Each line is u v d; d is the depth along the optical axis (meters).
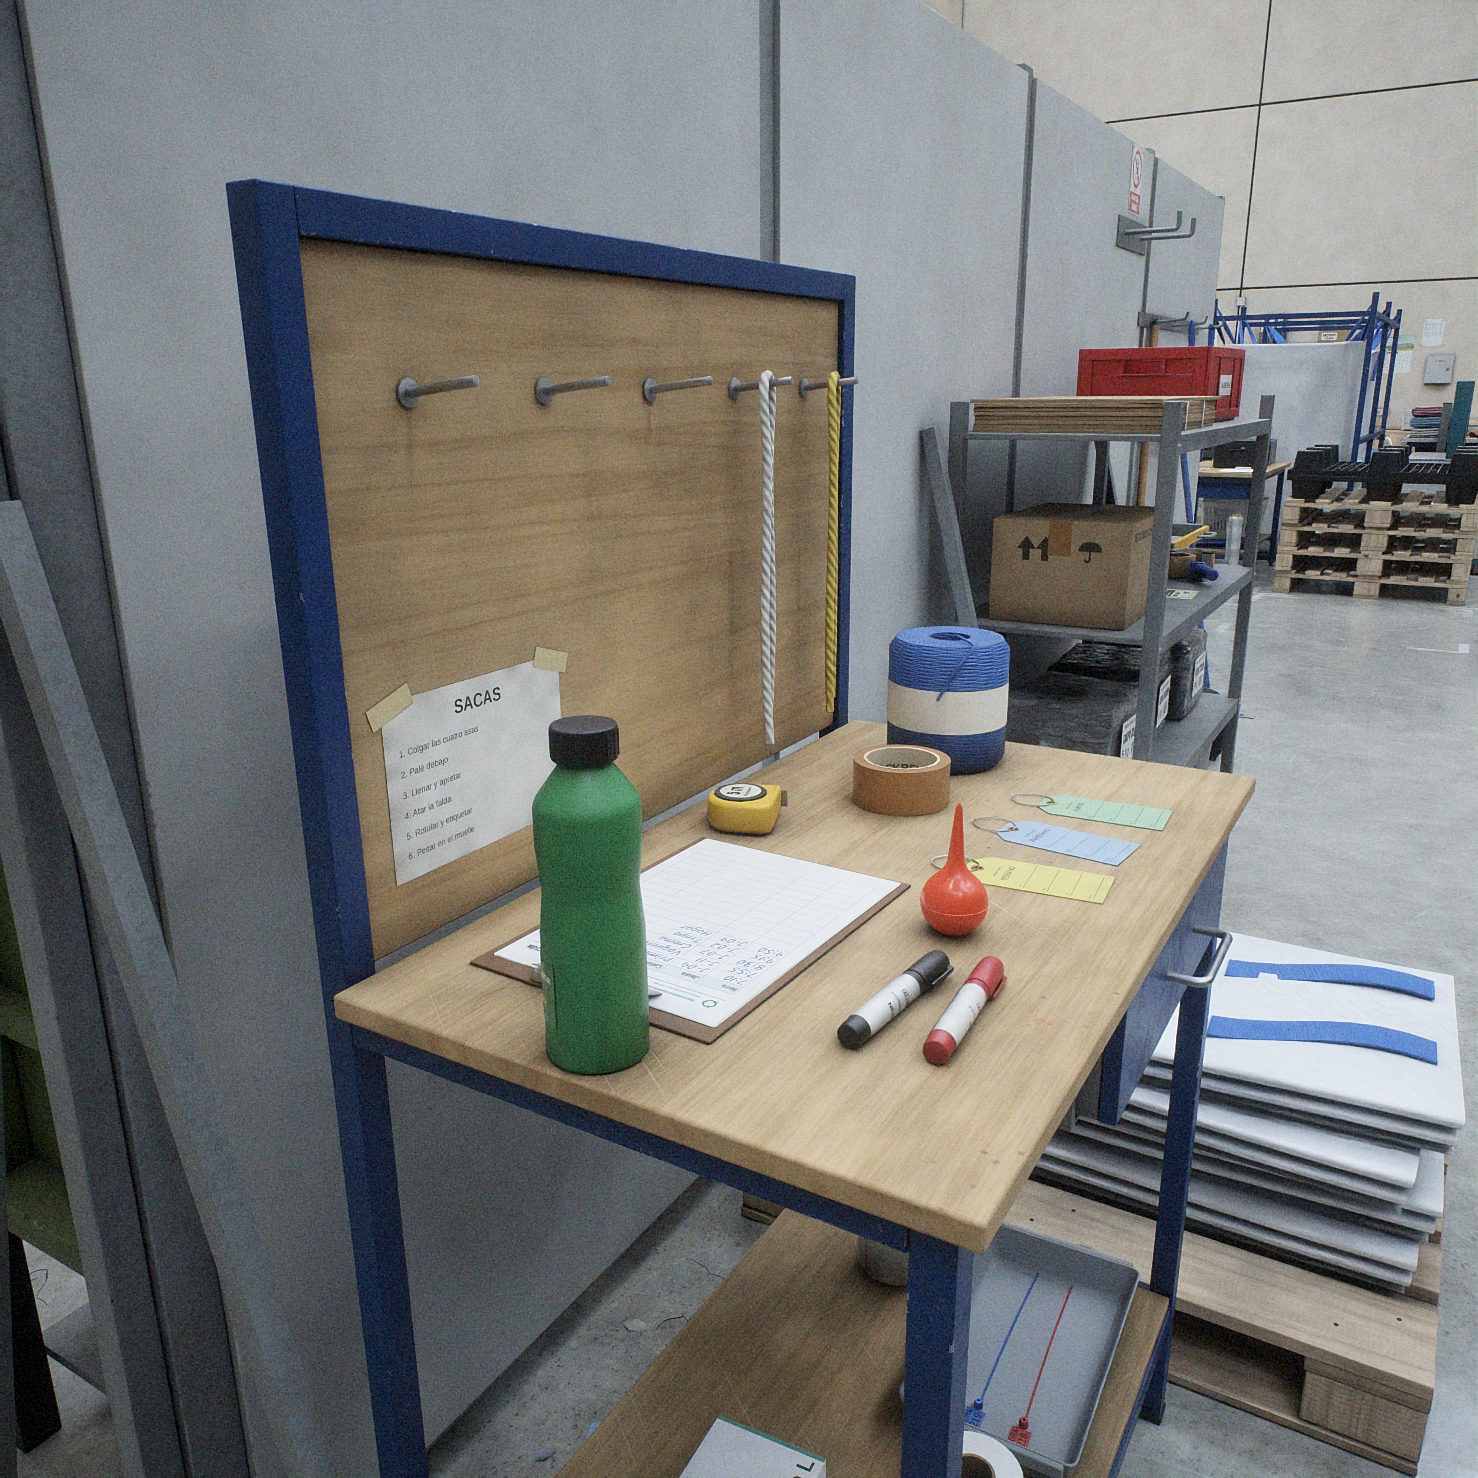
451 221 0.892
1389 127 13.357
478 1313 1.558
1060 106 2.808
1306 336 14.275
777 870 1.108
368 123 1.153
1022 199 2.708
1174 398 2.306
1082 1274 1.556
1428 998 1.890
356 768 0.898
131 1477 1.189
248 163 1.051
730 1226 1.989
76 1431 1.608
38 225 0.919
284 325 0.783
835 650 1.474
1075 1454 1.295
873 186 2.061
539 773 1.082
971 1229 0.649
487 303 0.947
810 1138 0.720
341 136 1.129
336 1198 1.314
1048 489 3.137
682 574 1.236
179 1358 1.177
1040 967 0.929
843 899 1.044
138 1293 1.139
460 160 1.258
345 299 0.831
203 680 1.084
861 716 2.325
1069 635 2.377
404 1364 1.026
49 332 0.937
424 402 0.905
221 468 1.070
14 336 0.915
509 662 1.028
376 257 0.848
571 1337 1.760
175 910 1.092
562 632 1.083
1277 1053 1.732
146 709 1.040
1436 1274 1.667
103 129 0.940
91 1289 1.129
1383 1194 1.586
